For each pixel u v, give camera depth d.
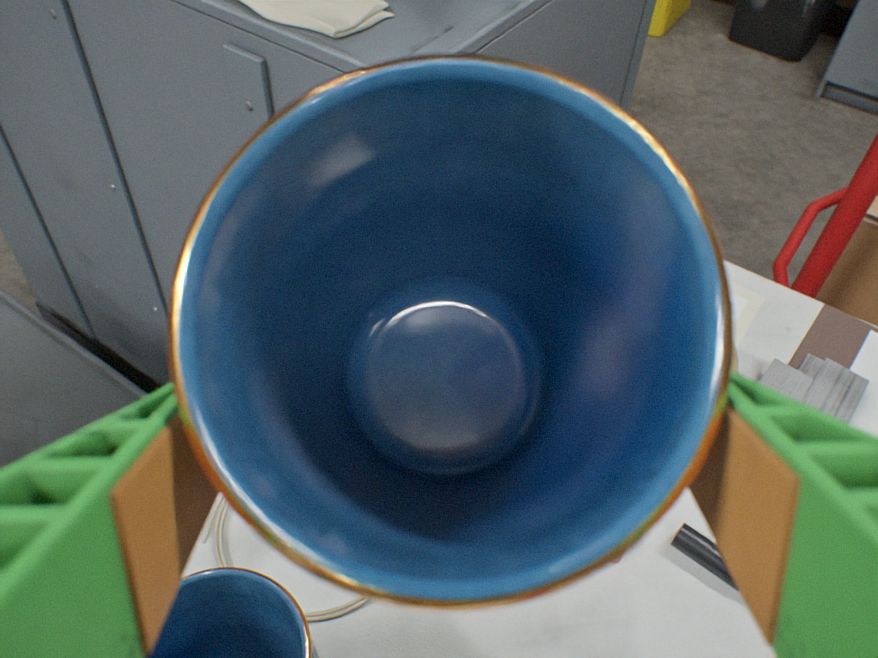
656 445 0.111
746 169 1.997
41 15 0.792
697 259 0.106
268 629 0.357
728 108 2.205
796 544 0.086
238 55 0.624
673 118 2.157
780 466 0.088
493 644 0.411
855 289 0.794
